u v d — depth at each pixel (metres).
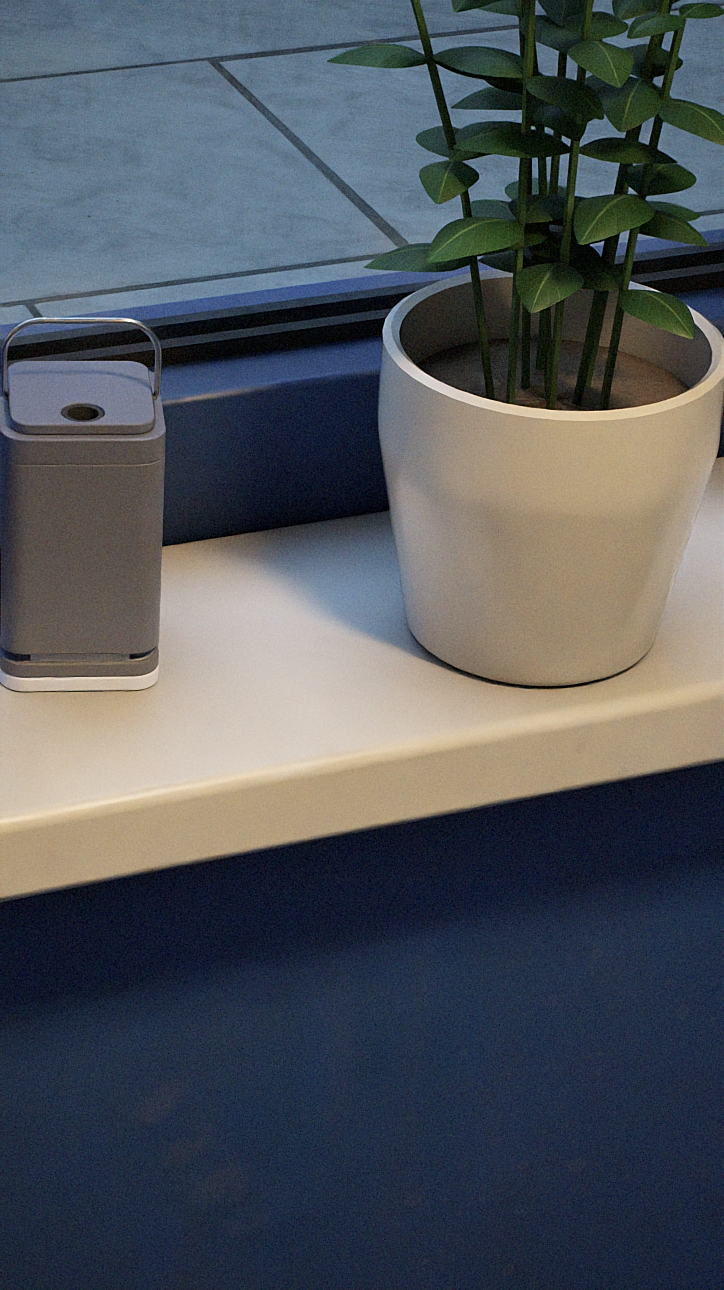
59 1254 1.171
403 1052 1.189
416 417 1.067
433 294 1.114
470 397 1.051
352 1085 1.187
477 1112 1.216
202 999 1.143
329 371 1.173
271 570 1.160
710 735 1.120
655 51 1.038
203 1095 1.162
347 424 1.181
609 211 1.029
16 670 1.084
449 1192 1.229
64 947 1.110
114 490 1.056
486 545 1.072
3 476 1.054
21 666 1.083
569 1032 1.215
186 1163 1.174
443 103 1.048
